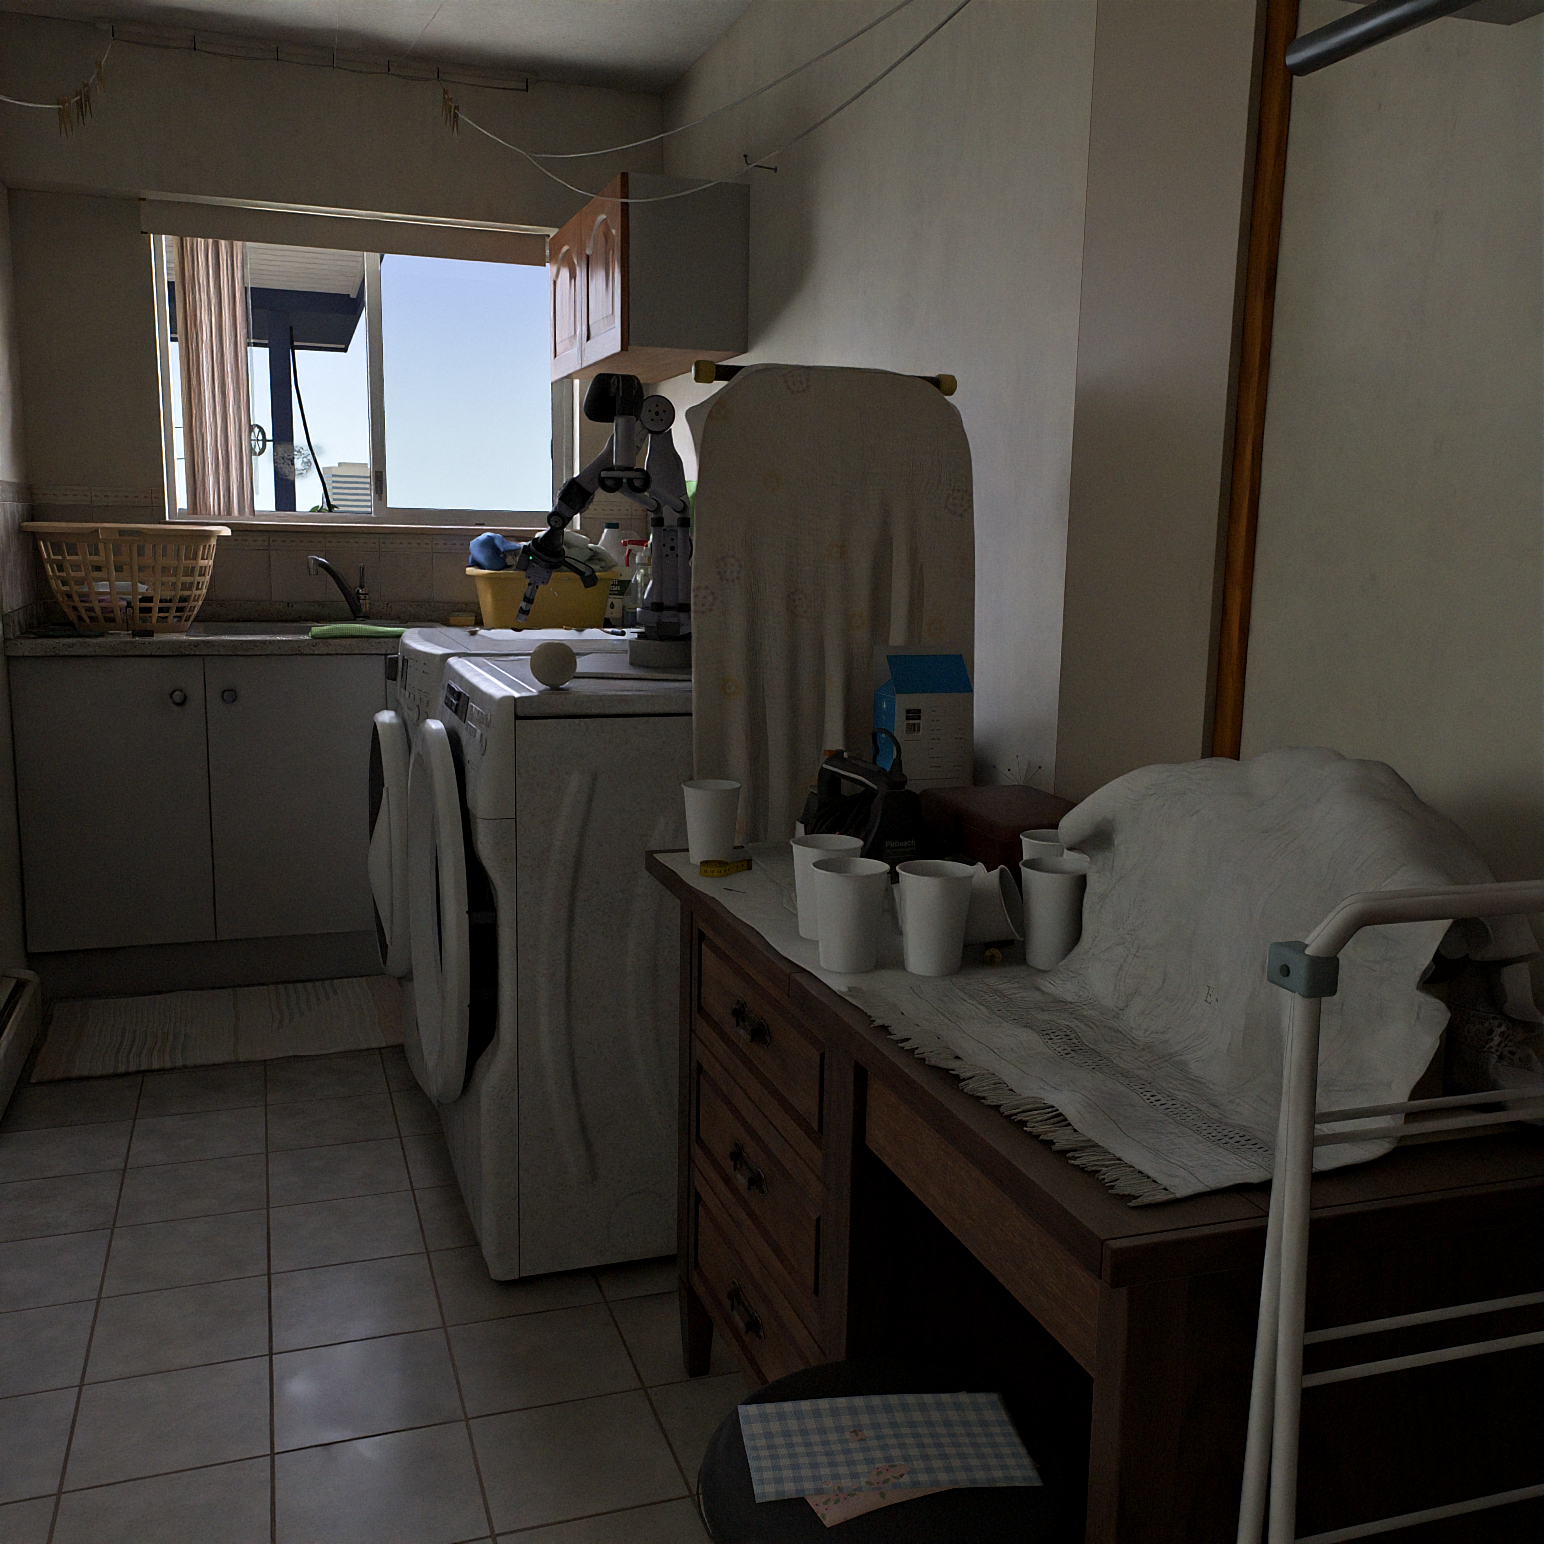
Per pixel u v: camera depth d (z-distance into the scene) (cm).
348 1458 198.9
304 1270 247.8
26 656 363.2
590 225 384.8
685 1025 210.1
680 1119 214.5
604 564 418.6
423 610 447.9
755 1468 124.6
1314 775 132.9
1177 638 195.3
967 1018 145.5
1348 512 169.3
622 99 430.2
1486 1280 114.7
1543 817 145.3
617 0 357.5
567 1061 238.0
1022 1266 120.2
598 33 381.6
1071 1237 105.8
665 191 356.5
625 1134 243.9
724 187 360.8
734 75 371.4
